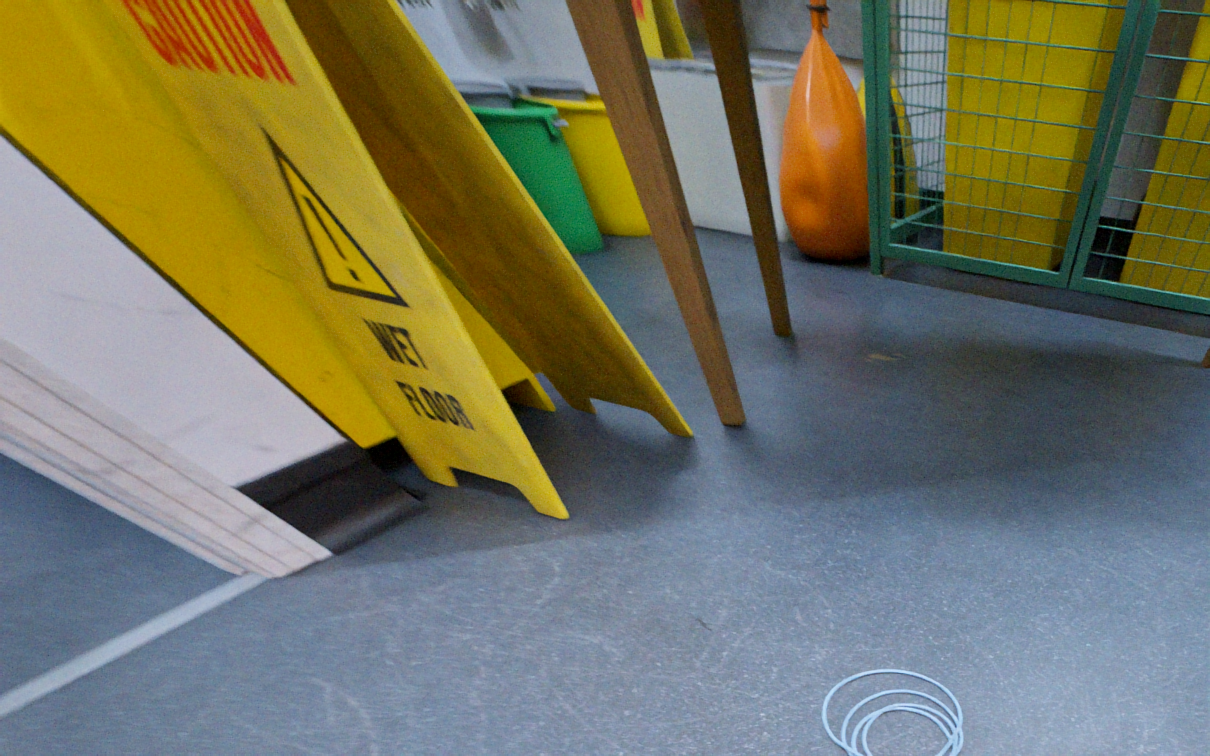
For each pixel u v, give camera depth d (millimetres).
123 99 435
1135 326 1278
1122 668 594
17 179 384
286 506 584
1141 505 799
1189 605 666
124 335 450
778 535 702
